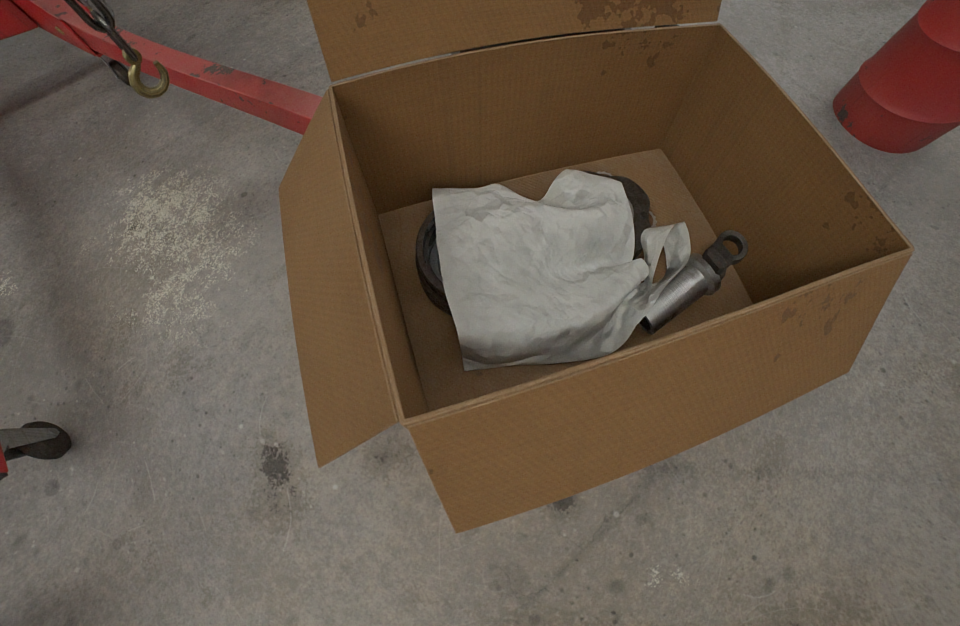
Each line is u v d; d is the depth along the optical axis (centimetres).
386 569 62.0
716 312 54.1
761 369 34.0
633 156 64.2
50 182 95.9
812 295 30.2
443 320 54.7
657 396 31.8
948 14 74.8
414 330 54.3
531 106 49.9
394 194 58.0
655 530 62.8
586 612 58.7
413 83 42.0
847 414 67.7
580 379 28.3
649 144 63.2
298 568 62.0
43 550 62.4
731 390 34.5
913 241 81.4
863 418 67.3
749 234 51.3
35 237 88.9
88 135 102.2
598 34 41.6
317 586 61.0
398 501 65.9
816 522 61.2
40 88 111.3
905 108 83.2
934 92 79.1
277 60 108.4
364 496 66.3
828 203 37.6
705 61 47.6
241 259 83.2
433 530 64.2
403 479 67.2
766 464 65.5
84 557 61.9
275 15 118.8
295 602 60.0
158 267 83.5
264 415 71.3
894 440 65.5
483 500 34.1
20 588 60.5
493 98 47.1
